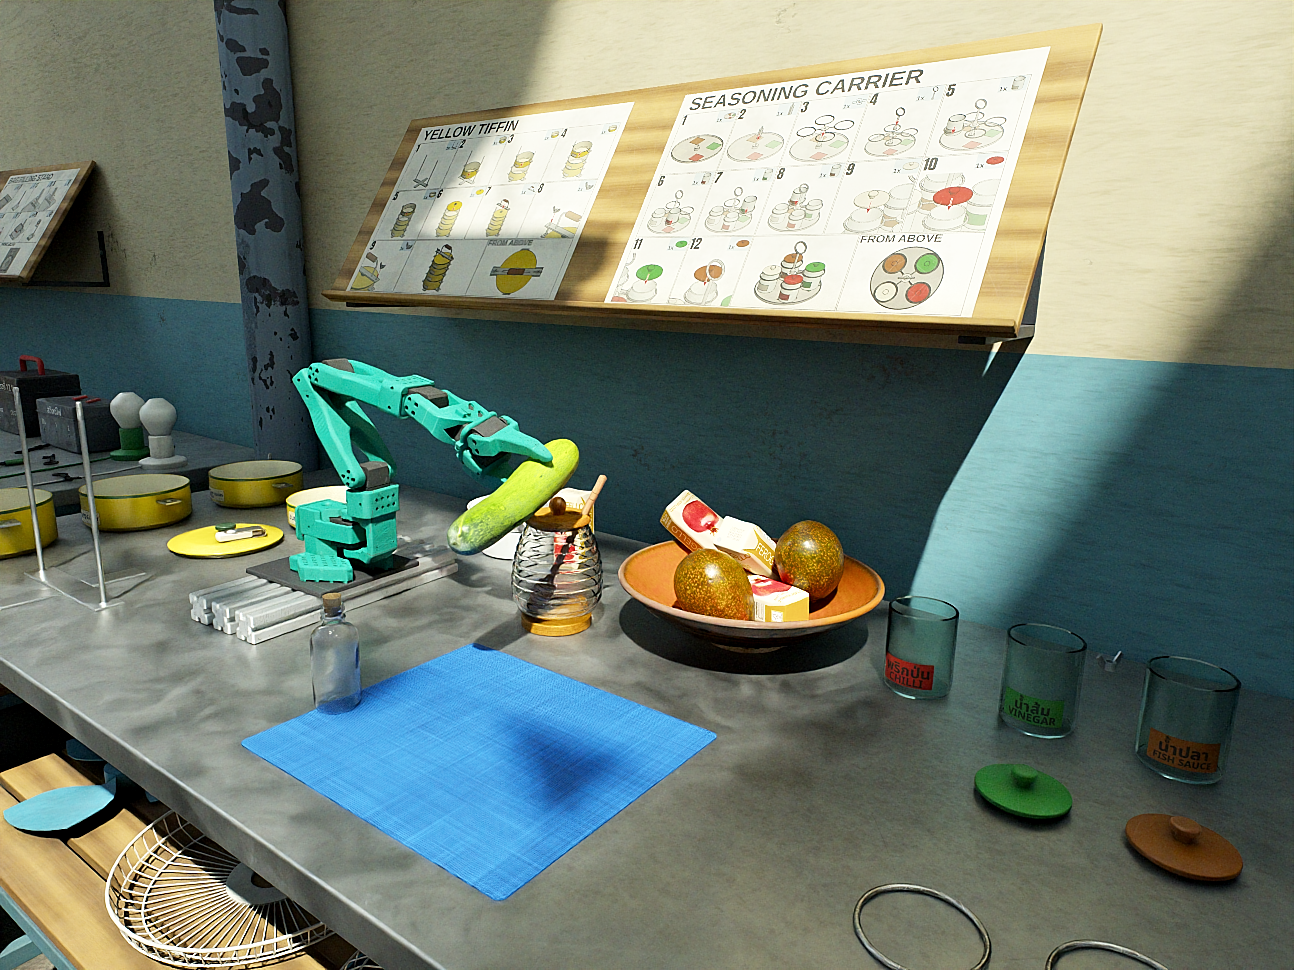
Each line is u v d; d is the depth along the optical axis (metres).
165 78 1.842
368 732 0.716
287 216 1.573
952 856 0.579
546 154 1.178
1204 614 0.863
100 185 2.097
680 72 1.109
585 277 1.046
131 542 1.203
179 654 0.858
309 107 1.572
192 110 1.802
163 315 2.025
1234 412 0.820
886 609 1.010
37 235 2.055
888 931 0.512
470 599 1.015
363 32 1.452
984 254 0.787
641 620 0.963
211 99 1.754
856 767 0.681
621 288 1.007
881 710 0.772
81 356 2.327
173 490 1.275
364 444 0.968
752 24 1.040
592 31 1.179
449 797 0.630
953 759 0.696
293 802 0.623
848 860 0.573
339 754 0.683
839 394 1.053
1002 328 0.743
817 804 0.632
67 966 0.969
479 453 0.839
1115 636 0.914
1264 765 0.701
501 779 0.653
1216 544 0.847
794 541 0.887
